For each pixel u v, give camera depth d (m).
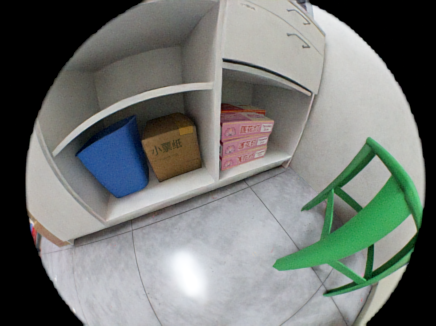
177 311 0.186
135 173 0.333
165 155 0.370
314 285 0.231
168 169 0.416
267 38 0.111
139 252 0.310
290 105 0.481
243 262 0.333
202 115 0.337
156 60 0.274
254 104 0.716
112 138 0.203
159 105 0.478
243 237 0.398
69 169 0.117
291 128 0.548
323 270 0.266
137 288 0.208
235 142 0.420
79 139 0.158
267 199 0.522
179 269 0.299
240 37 0.107
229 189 0.554
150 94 0.160
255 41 0.119
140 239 0.347
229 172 0.491
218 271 0.308
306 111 0.416
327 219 0.226
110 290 0.146
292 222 0.438
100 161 0.214
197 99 0.329
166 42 0.184
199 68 0.228
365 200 0.266
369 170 0.228
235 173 0.489
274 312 0.189
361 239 0.082
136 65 0.235
